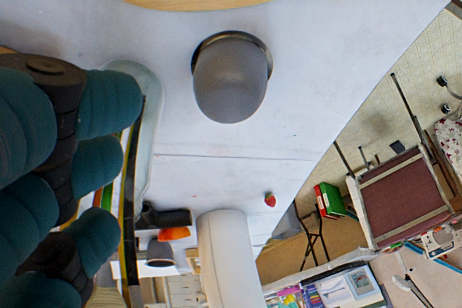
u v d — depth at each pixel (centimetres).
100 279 5.7
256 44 18.0
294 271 241.8
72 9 5.0
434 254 178.2
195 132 22.4
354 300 211.7
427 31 109.6
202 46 15.2
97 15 6.7
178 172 25.8
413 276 212.2
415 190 108.2
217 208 38.3
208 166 28.2
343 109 31.5
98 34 7.7
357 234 238.3
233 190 36.0
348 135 162.2
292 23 18.2
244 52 16.3
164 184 25.9
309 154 37.2
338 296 214.2
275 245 250.4
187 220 32.4
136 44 10.9
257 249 69.0
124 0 7.4
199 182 29.9
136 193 23.5
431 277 208.0
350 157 188.9
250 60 16.6
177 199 30.2
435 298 200.8
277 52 20.0
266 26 17.2
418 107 166.3
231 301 31.6
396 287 212.4
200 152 25.4
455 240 179.0
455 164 180.9
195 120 21.1
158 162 22.2
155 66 13.6
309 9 17.7
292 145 33.4
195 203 33.7
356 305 210.9
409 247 217.2
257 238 60.3
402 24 23.2
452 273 204.7
